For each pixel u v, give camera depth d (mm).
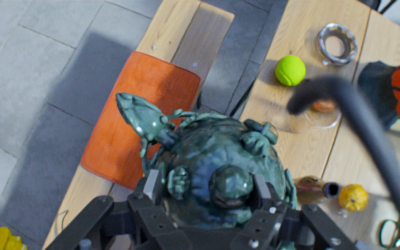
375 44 780
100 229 169
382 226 683
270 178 226
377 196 702
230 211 217
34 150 1472
